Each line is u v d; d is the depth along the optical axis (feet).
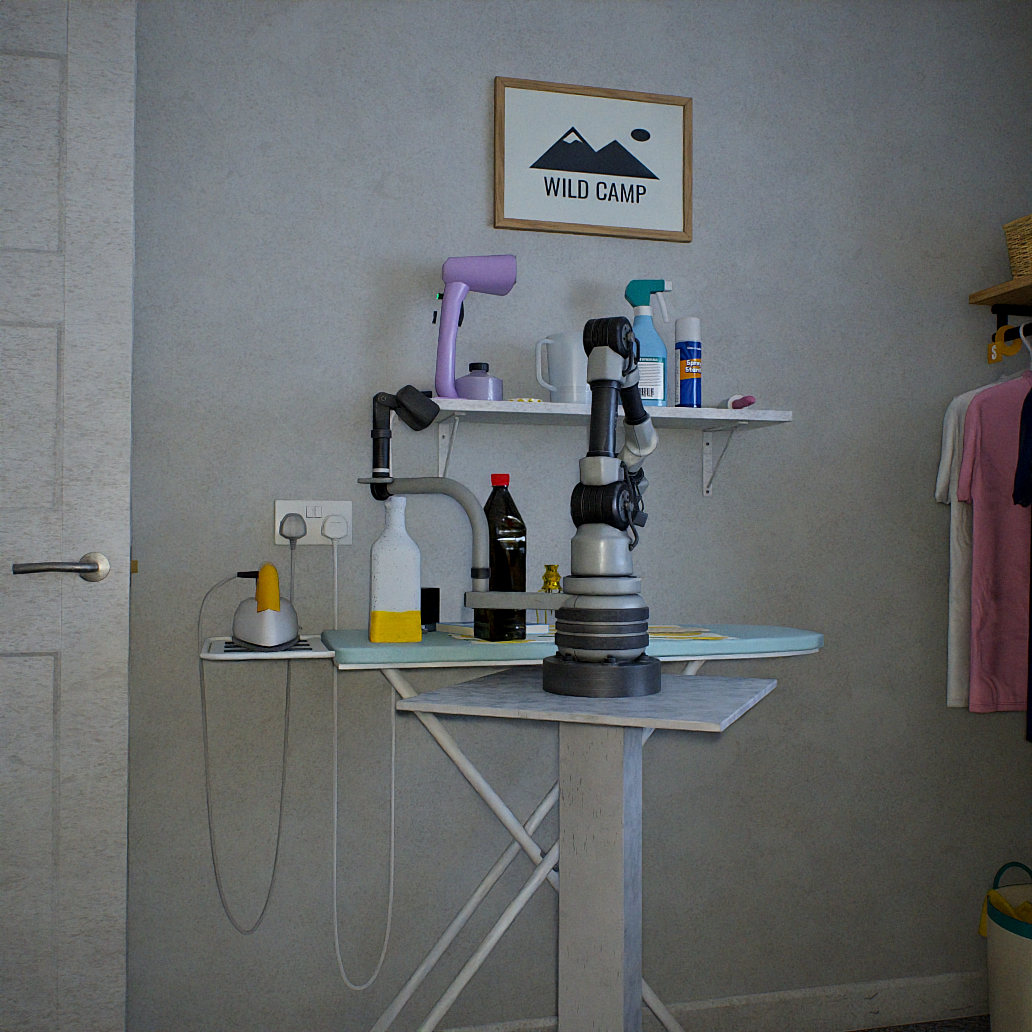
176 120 6.634
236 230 6.711
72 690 6.063
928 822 7.842
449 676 6.995
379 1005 6.851
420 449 6.972
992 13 8.085
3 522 5.990
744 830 7.486
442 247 7.029
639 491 5.855
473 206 7.084
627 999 5.199
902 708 7.804
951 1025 7.709
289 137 6.800
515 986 7.070
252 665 6.693
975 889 7.929
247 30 6.747
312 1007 6.749
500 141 7.068
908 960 7.784
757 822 7.511
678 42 7.458
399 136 6.971
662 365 6.934
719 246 7.509
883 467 7.797
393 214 6.954
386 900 6.873
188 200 6.644
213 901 6.614
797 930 7.573
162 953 6.537
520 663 5.795
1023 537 7.194
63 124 6.107
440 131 7.038
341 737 6.820
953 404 7.373
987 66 8.067
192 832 6.591
